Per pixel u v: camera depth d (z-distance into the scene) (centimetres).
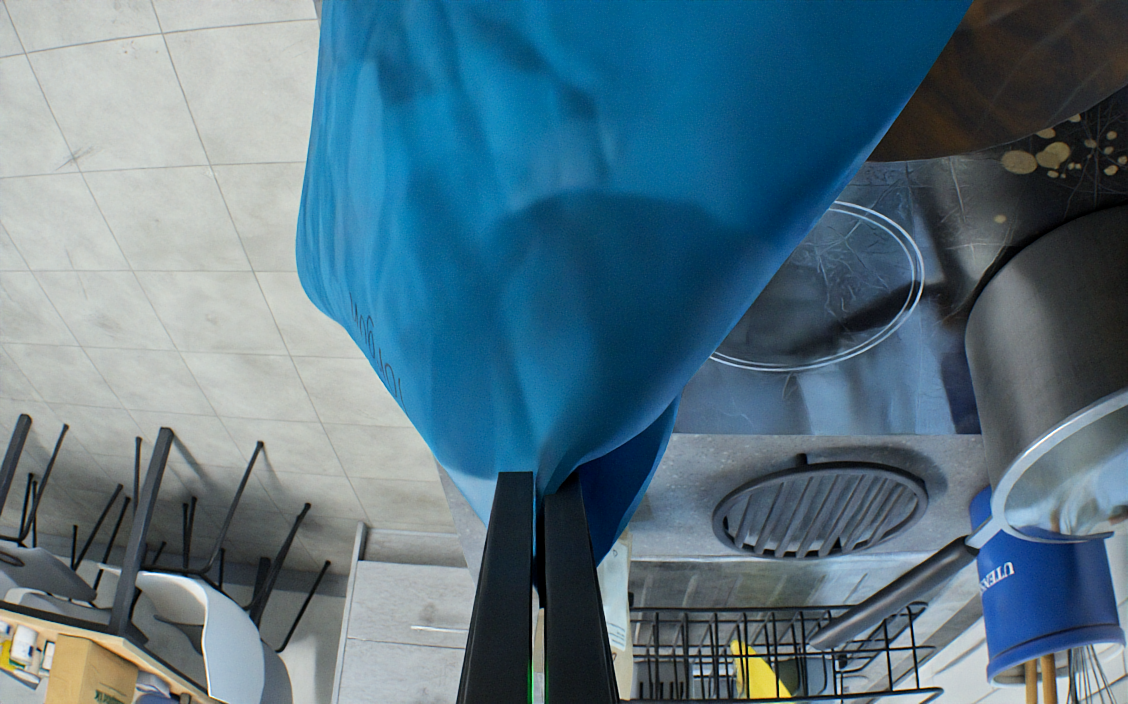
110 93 151.1
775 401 56.7
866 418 58.0
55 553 349.3
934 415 57.5
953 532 74.9
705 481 67.3
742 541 72.2
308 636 332.9
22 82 147.5
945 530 74.5
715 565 80.7
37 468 294.6
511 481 11.3
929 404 56.4
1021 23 31.2
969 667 98.6
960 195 41.0
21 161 165.3
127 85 149.6
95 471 289.7
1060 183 39.5
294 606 340.7
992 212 41.7
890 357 52.2
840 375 54.0
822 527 73.9
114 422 257.3
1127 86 34.1
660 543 77.3
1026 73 31.2
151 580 242.5
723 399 56.7
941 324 49.4
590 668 6.5
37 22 136.1
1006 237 43.1
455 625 277.5
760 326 50.4
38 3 132.6
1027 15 31.0
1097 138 36.9
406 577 287.9
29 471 298.1
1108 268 38.3
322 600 342.7
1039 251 42.1
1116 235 38.9
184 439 262.0
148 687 232.9
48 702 196.3
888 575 84.6
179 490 294.5
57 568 251.4
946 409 56.8
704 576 84.8
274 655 284.7
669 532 75.3
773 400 56.6
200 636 293.1
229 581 345.2
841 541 76.3
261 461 269.4
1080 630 54.9
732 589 87.2
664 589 88.1
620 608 68.6
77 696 196.5
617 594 68.9
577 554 8.9
